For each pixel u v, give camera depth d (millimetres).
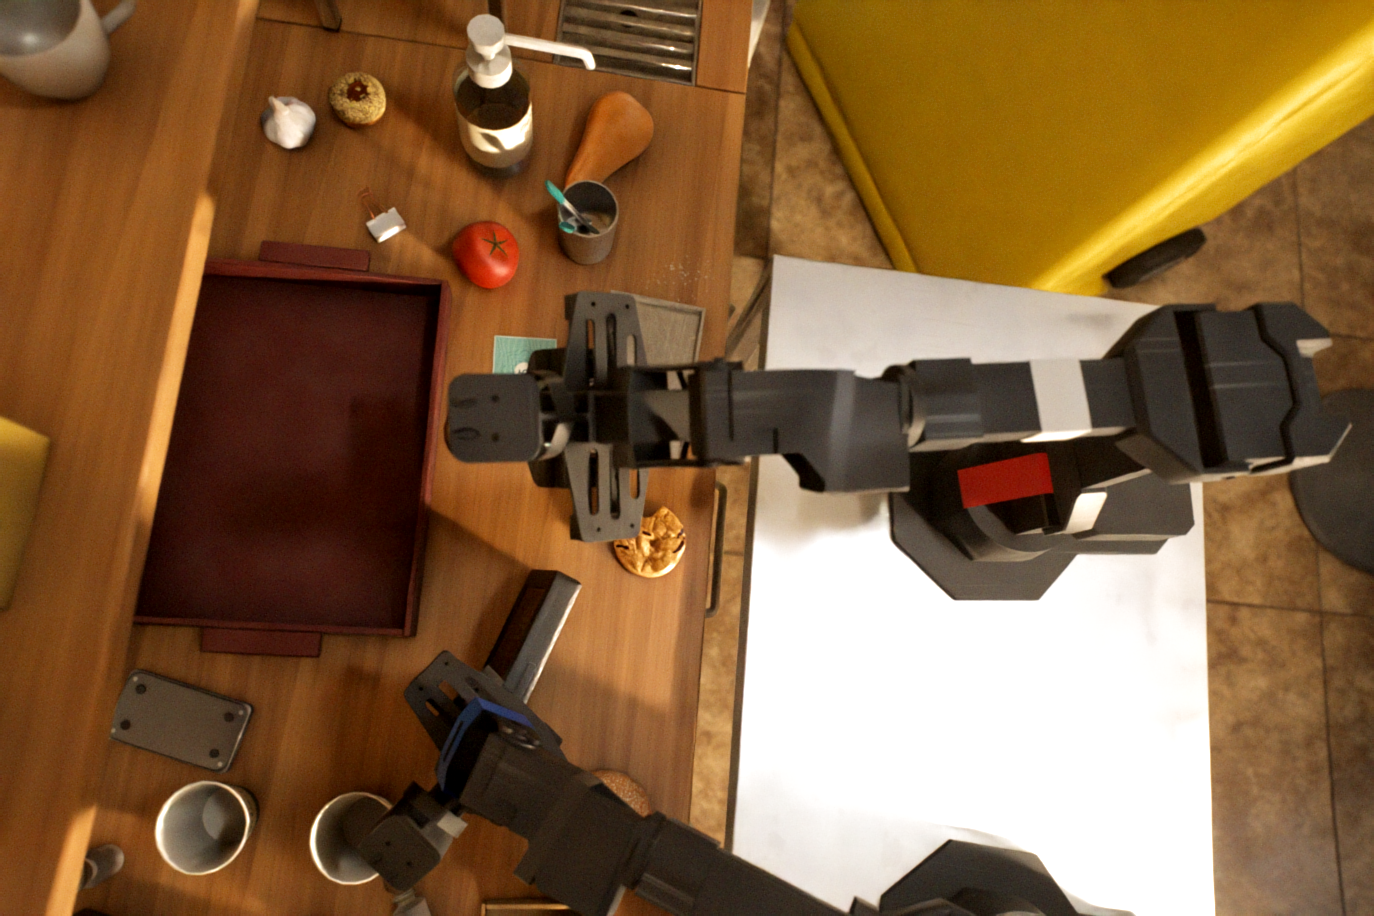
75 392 491
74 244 506
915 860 909
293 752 868
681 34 1105
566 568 935
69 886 456
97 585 474
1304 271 2212
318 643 851
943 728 938
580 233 1003
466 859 870
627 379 511
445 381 956
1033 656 966
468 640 909
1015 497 867
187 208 519
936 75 1680
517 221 1000
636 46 1094
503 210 1001
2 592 458
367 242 974
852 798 913
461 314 972
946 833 918
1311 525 2071
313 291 951
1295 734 1980
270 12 1010
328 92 1001
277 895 843
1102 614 985
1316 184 2266
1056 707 958
